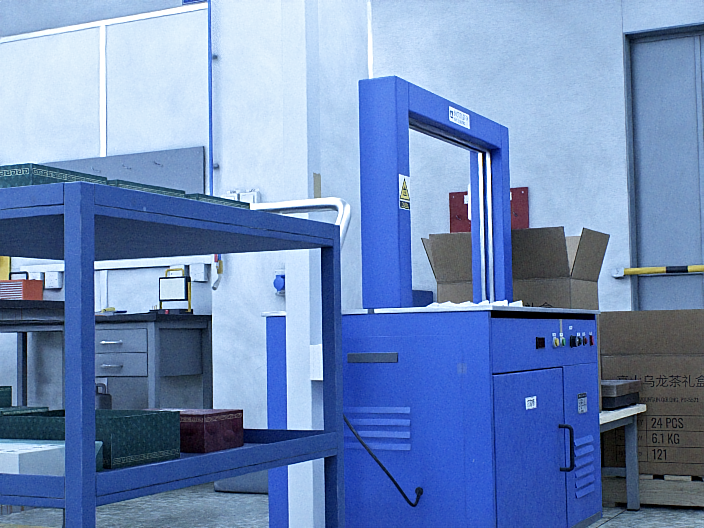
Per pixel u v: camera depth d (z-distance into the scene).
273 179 5.126
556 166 6.854
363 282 3.003
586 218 6.759
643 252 6.747
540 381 3.125
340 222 1.930
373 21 7.435
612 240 6.685
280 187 5.108
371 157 3.009
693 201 6.634
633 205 6.720
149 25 6.121
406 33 7.328
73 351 1.320
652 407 4.489
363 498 2.914
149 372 5.363
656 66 6.762
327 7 5.191
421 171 7.238
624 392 4.218
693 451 4.413
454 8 7.189
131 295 6.094
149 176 6.053
